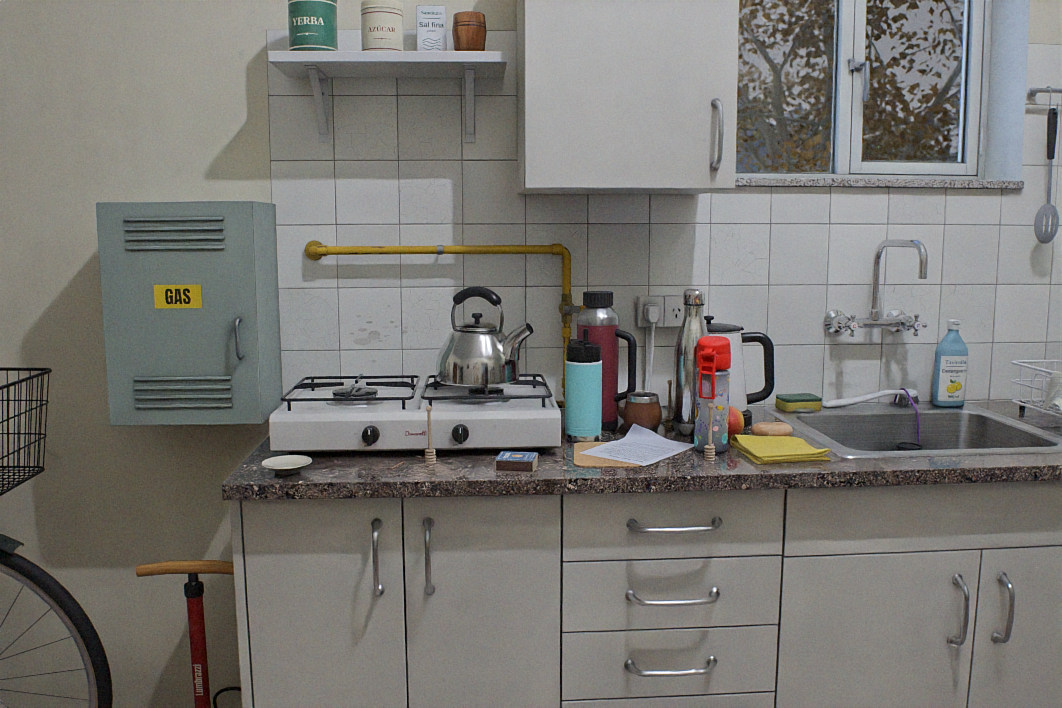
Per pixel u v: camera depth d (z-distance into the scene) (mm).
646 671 1606
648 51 1755
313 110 2020
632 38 1749
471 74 1898
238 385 1871
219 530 2142
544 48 1742
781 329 2159
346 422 1664
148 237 1813
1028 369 2213
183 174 2022
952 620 1672
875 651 1671
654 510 1604
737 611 1641
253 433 2114
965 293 2175
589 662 1637
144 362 1852
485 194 2071
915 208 2138
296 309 2080
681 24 1751
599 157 1778
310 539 1572
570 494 1590
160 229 1812
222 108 2007
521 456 1607
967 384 2208
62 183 2007
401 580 1593
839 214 2128
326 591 1587
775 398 2182
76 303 2046
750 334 1952
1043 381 2106
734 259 2128
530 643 1625
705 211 2108
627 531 1606
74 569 2133
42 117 1984
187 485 2122
